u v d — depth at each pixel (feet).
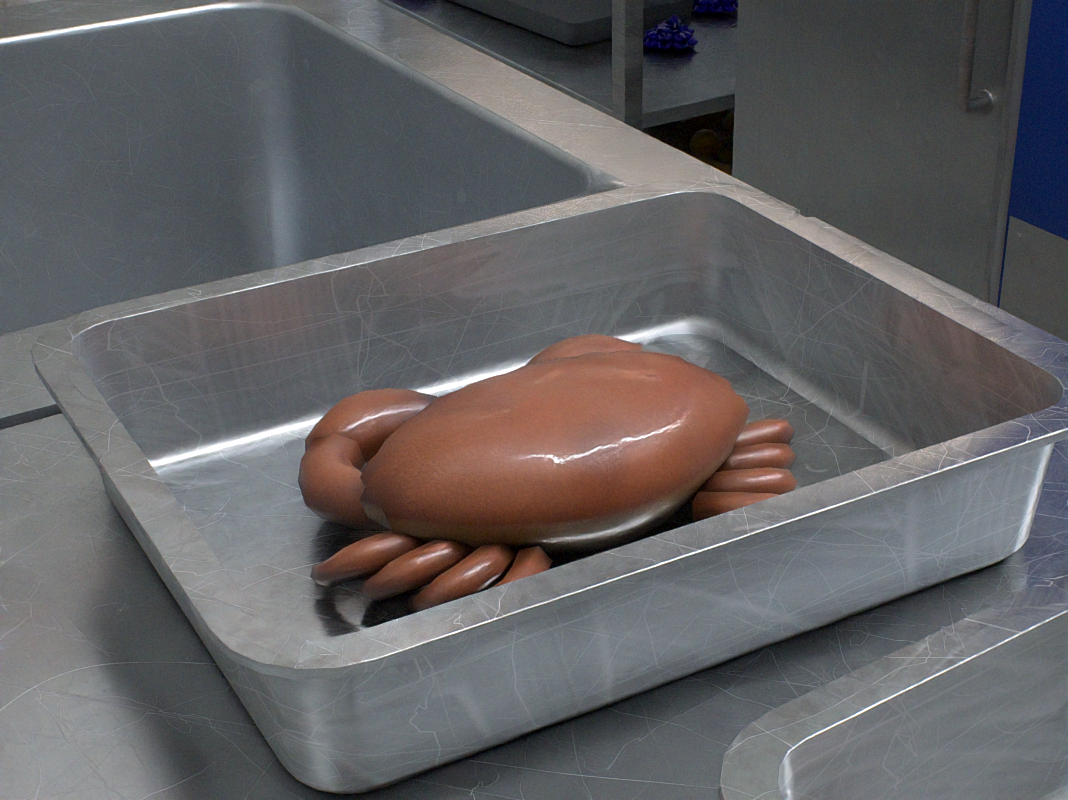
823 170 8.492
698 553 1.689
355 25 4.126
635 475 1.957
